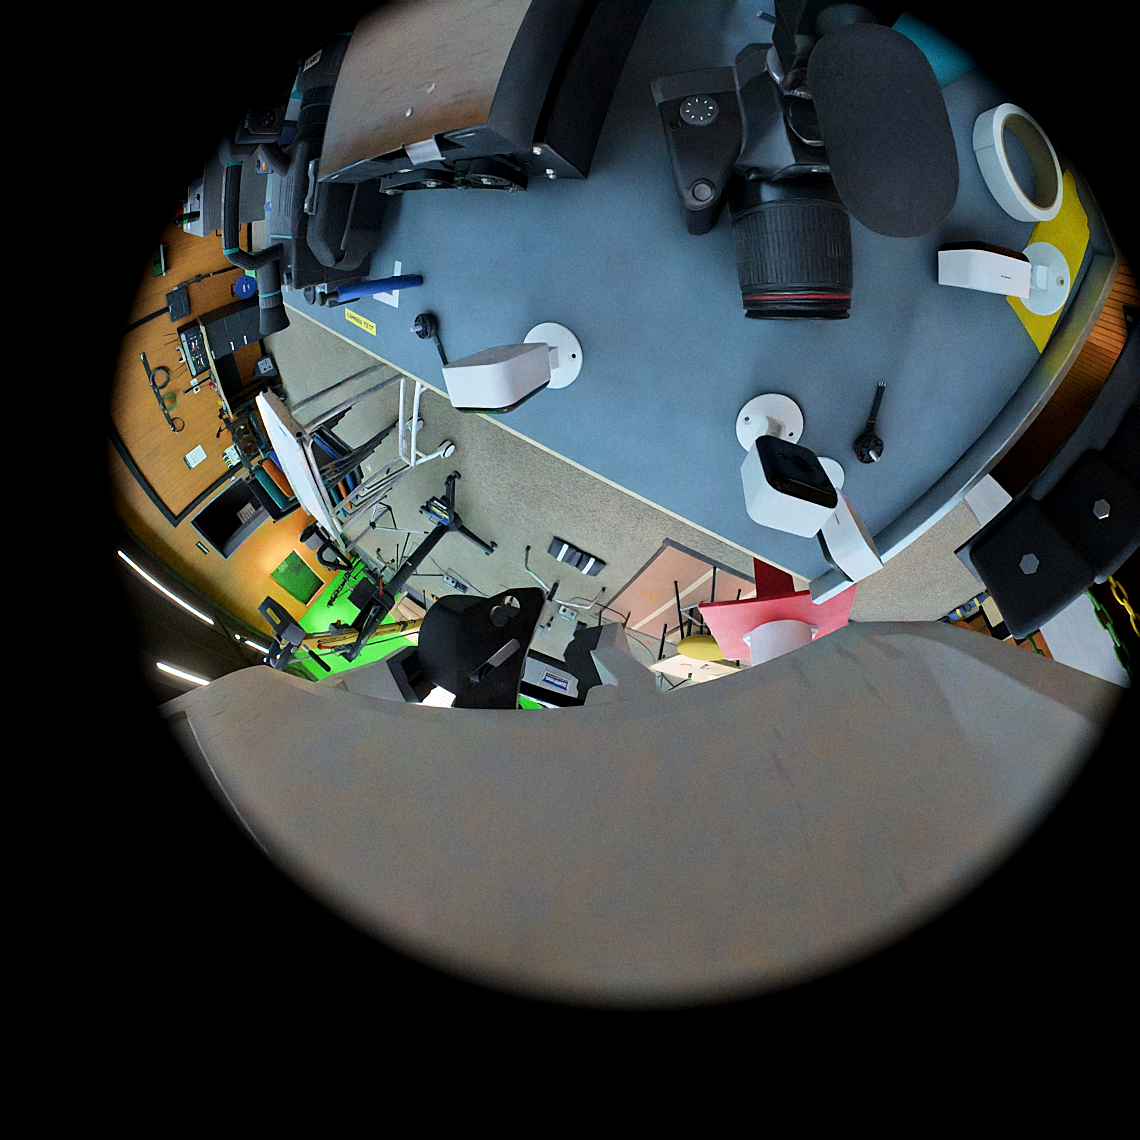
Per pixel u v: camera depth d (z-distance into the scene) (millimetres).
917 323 141
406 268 193
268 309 111
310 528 905
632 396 239
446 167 94
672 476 279
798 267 103
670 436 254
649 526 1624
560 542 1869
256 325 1120
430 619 72
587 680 63
